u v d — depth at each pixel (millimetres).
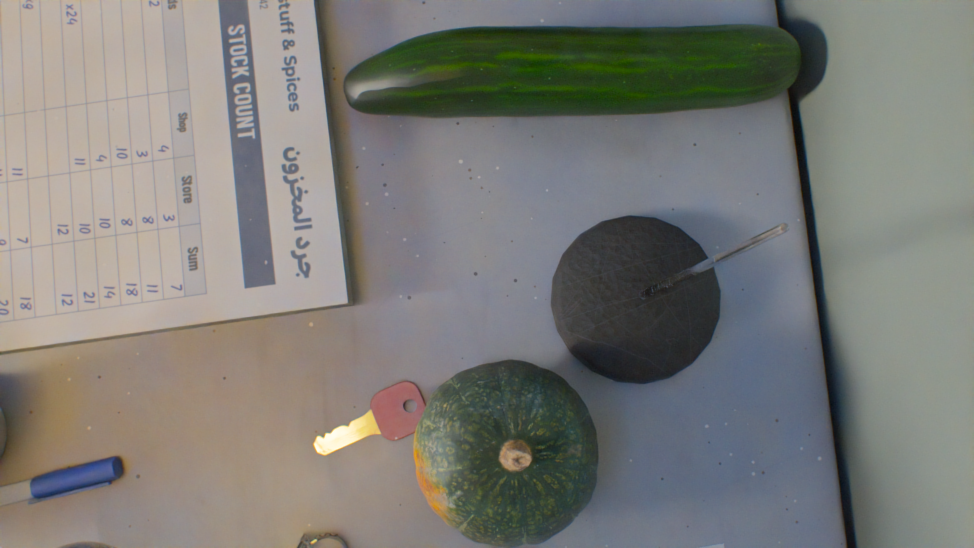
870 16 269
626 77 294
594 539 304
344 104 330
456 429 263
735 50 293
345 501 306
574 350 307
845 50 288
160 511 305
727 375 313
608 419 310
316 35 320
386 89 302
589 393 312
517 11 336
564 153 326
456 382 277
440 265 320
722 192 324
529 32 299
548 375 278
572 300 306
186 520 305
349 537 304
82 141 313
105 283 305
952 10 223
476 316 316
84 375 313
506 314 317
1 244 307
